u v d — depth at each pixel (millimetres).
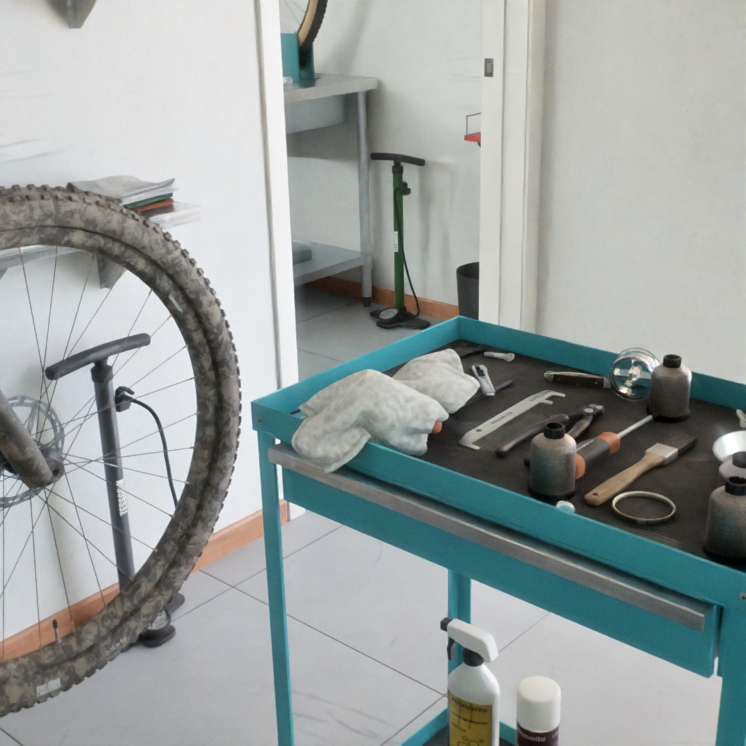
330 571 2576
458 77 3903
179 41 2231
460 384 1315
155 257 1530
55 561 2290
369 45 4130
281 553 1411
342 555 2642
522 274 3382
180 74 2251
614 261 3251
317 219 4581
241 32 2346
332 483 1264
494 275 3435
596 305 3337
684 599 1002
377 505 1256
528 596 1140
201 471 1704
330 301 4520
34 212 1368
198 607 2448
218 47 2309
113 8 2100
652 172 3088
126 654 2292
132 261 1514
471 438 1307
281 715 1512
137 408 2363
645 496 1163
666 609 1002
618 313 3293
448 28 3872
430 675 2202
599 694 2134
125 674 2229
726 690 1010
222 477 1720
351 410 1222
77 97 2084
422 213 4194
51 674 1559
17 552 2214
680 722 2052
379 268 4426
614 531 1037
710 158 2963
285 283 2599
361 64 4182
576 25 3113
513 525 1120
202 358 1652
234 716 2099
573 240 3324
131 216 1487
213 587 2524
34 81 2010
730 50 2843
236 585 2531
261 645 2310
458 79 3906
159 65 2208
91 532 2345
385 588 2502
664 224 3109
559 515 1076
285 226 2557
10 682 1518
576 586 1093
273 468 1364
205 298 1610
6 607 2224
